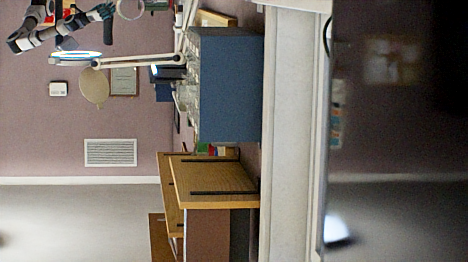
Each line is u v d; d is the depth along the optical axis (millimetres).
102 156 5971
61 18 4201
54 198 5537
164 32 5844
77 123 5905
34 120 5863
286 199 1738
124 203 5455
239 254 1911
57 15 4191
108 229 4865
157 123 5975
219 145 1894
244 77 1814
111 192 5736
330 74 320
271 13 1662
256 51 1806
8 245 4508
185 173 2113
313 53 1680
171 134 6004
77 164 5967
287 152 1717
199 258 1879
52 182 5935
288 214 1746
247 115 1833
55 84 5790
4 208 5254
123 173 6022
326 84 1634
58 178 5959
